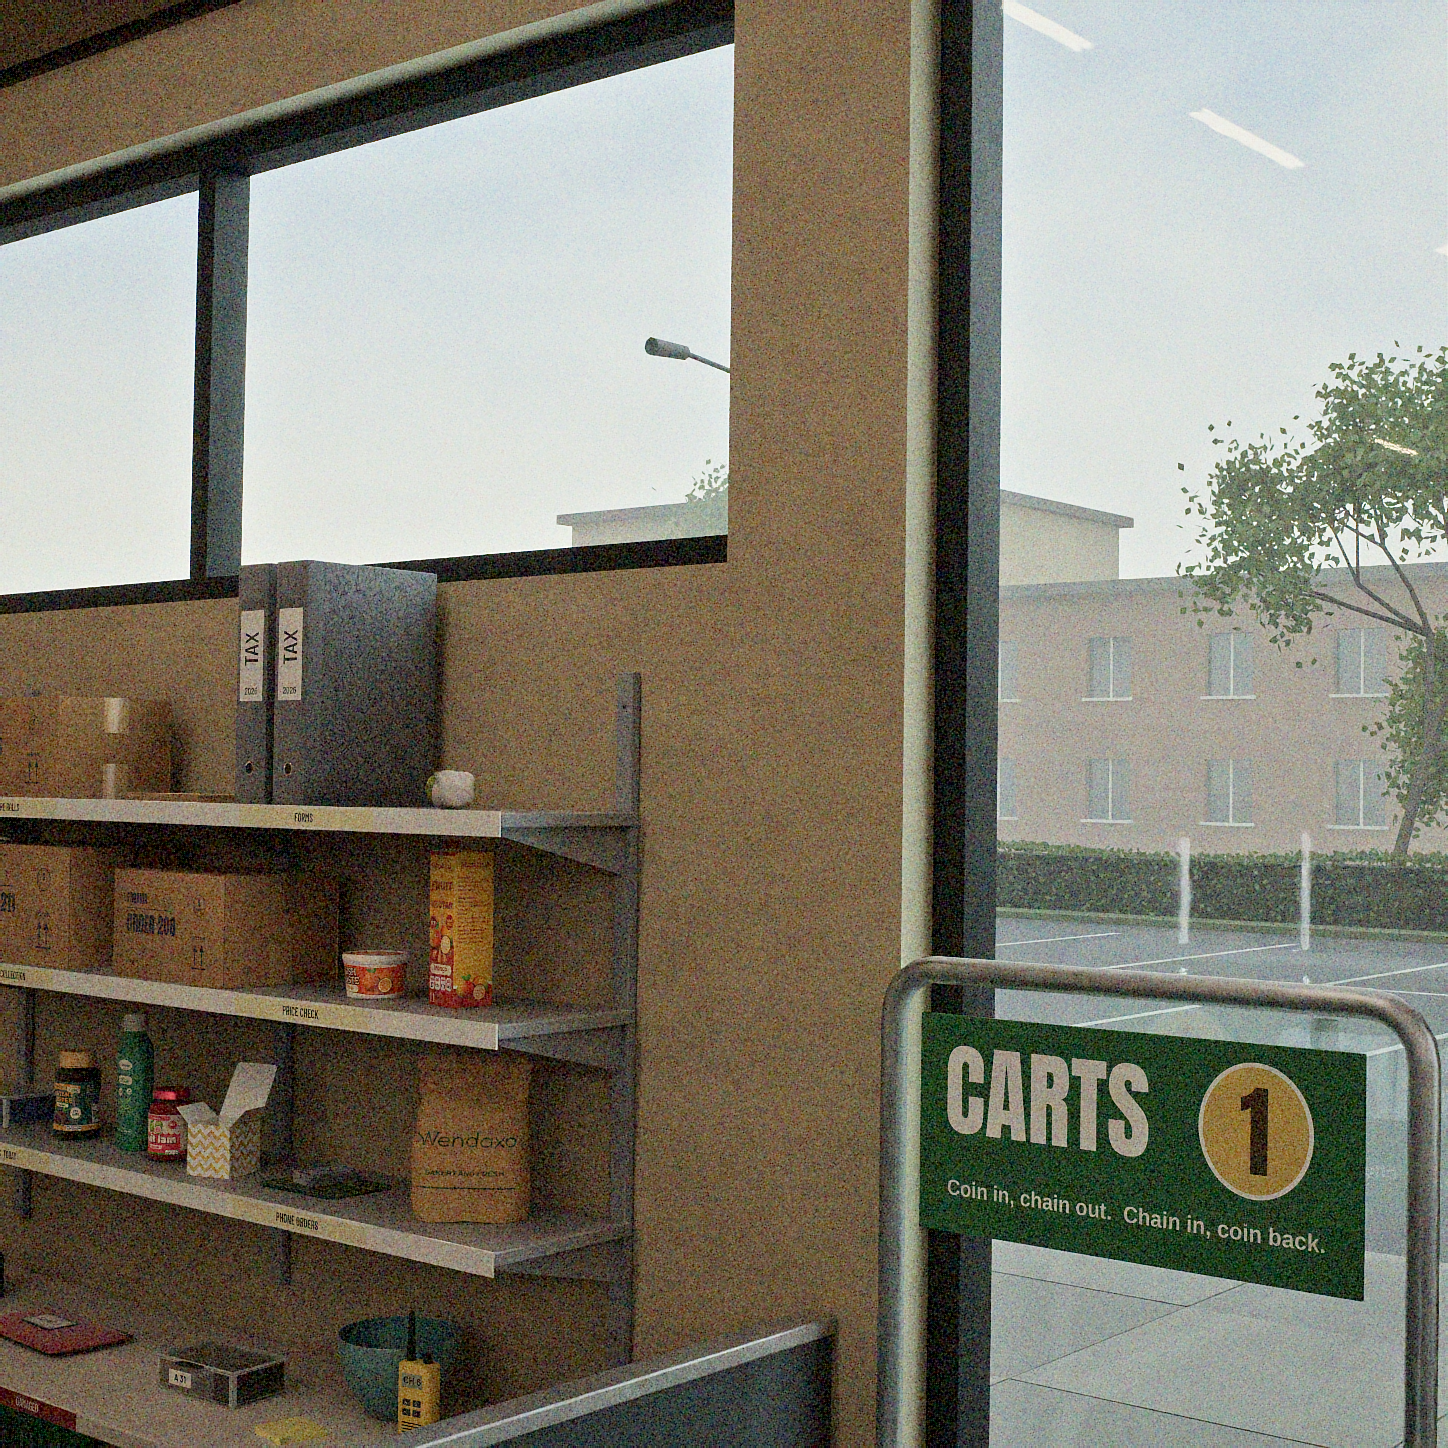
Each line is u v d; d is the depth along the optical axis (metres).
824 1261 2.782
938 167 2.800
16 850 3.552
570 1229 2.917
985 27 2.800
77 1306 3.694
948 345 2.784
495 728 3.205
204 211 3.826
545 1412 2.337
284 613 3.086
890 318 2.759
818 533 2.824
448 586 3.280
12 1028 4.020
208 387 3.801
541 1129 3.118
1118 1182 2.373
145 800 3.392
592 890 3.067
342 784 3.102
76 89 3.980
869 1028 2.747
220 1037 3.611
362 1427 3.037
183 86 3.763
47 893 3.492
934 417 2.787
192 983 3.227
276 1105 3.479
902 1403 2.582
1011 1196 2.461
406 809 2.890
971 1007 2.756
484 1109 2.950
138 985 3.271
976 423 2.775
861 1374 2.738
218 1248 3.598
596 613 3.078
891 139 2.767
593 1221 2.972
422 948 3.294
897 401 2.748
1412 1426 2.155
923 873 2.760
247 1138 3.278
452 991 2.959
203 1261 3.624
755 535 2.893
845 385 2.803
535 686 3.153
